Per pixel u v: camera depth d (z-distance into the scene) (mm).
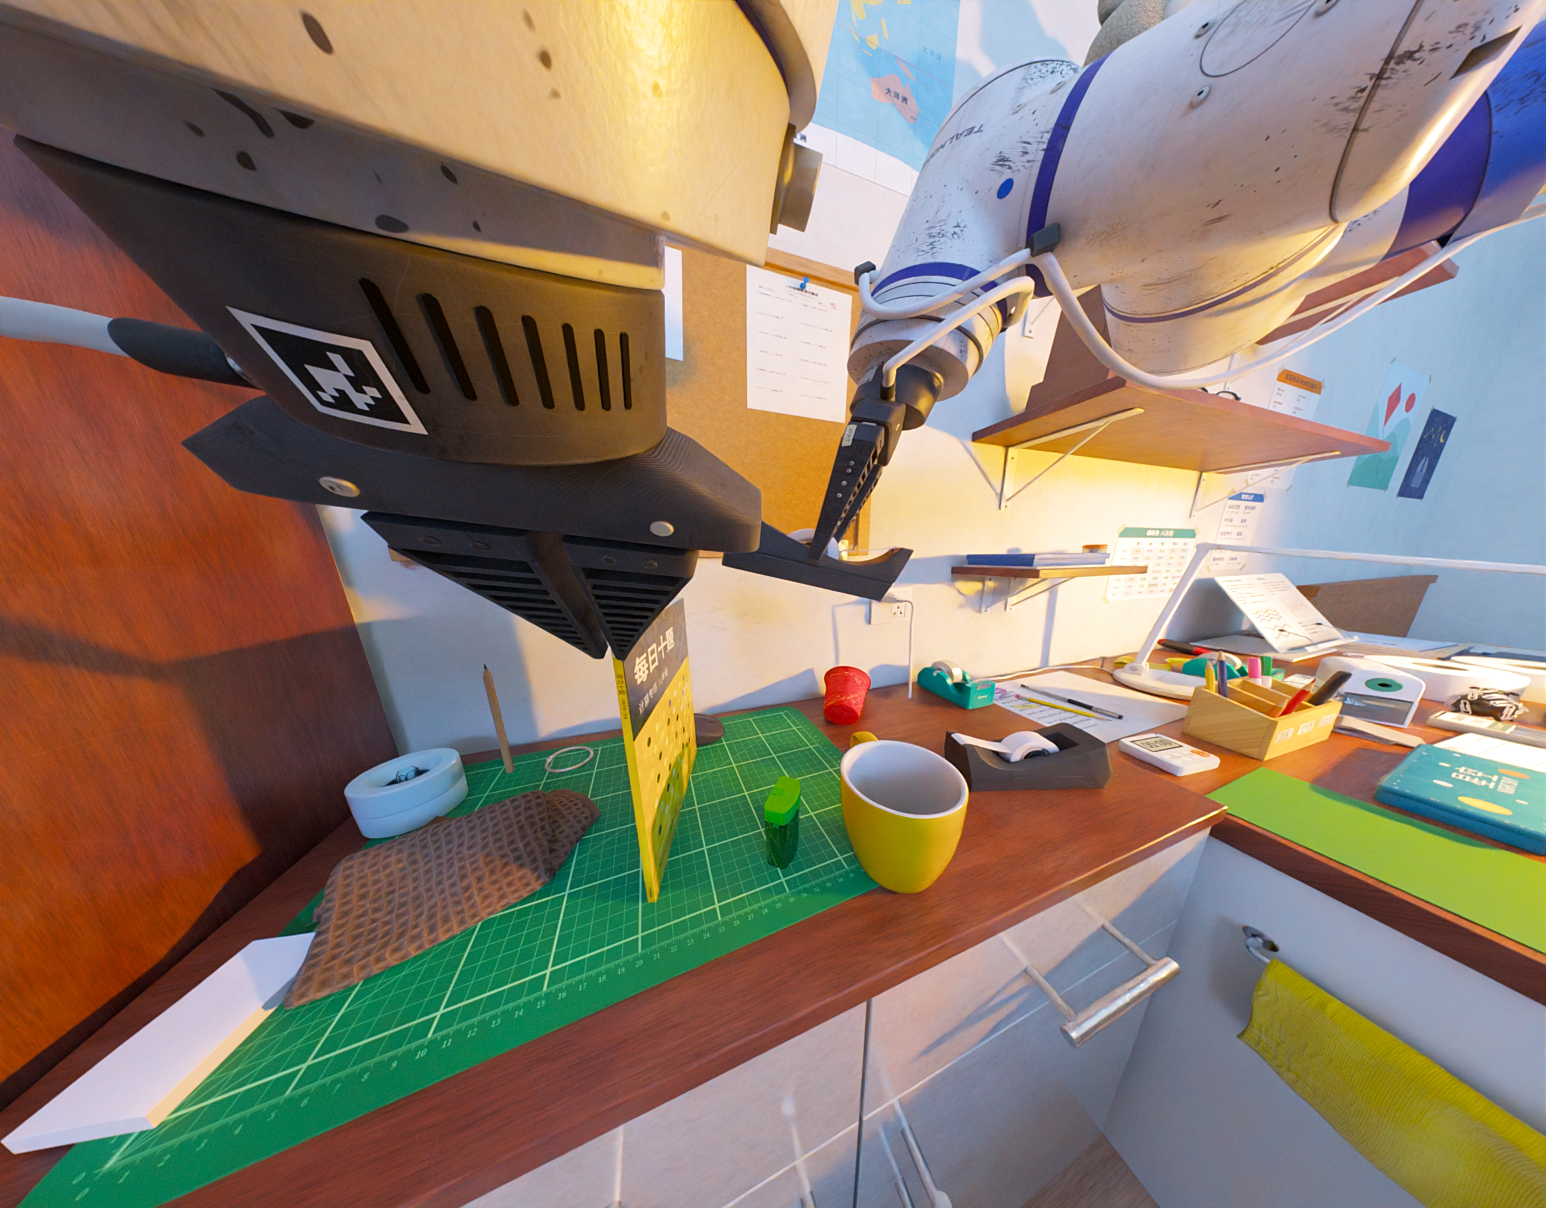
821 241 442
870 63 415
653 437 70
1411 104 112
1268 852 314
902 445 545
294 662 295
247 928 224
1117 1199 433
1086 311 466
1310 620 885
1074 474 687
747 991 189
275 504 292
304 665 303
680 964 200
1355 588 1159
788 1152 211
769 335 435
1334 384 940
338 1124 145
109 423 207
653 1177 175
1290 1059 298
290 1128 144
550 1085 156
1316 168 130
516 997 186
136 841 201
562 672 455
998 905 233
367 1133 143
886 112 432
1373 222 180
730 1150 191
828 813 315
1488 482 1349
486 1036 171
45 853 172
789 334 442
